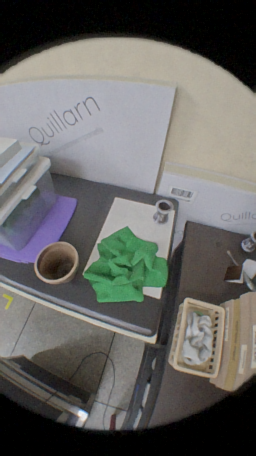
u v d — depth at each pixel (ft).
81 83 1.537
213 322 1.685
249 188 1.986
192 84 1.492
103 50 1.432
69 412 1.999
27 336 3.807
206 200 2.244
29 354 3.599
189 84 1.501
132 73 1.573
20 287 1.651
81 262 1.776
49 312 4.116
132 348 3.698
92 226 2.015
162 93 1.428
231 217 2.336
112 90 1.527
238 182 2.040
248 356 1.072
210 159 2.095
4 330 3.855
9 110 1.979
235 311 1.486
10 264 1.765
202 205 2.338
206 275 2.019
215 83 1.402
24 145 1.541
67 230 1.988
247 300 1.325
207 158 2.098
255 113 1.469
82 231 1.979
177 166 2.187
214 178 2.070
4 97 1.825
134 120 1.721
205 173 2.119
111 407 3.061
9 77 1.838
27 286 1.644
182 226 2.840
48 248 1.528
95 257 1.802
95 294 1.604
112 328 1.642
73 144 2.196
